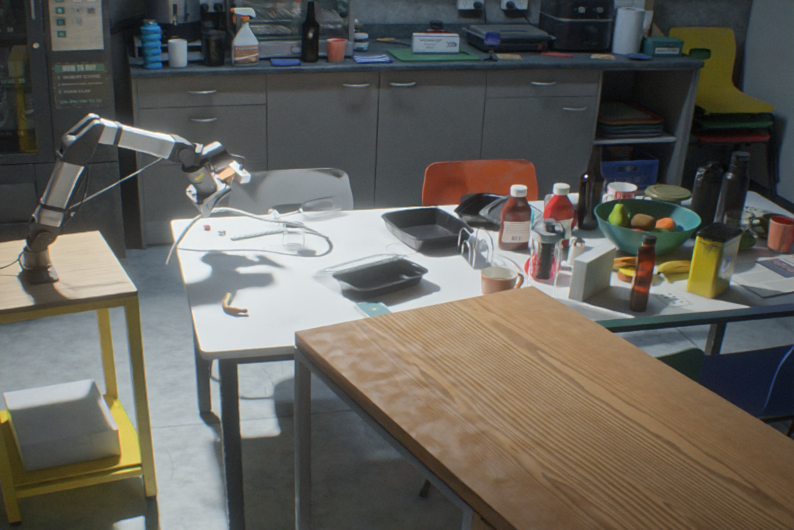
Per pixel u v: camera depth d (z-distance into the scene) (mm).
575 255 2809
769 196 5295
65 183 2549
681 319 2575
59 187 2548
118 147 4878
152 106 4243
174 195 4452
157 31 4120
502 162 3506
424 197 3454
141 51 4503
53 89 3894
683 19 5247
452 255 2861
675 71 4907
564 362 1835
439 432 1610
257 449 3131
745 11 5307
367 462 3090
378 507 2884
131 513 2807
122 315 3935
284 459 3088
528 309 2031
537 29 4763
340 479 3003
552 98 4654
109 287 2558
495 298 2073
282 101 4366
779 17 5085
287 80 4328
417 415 1655
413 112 4530
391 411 1664
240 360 2385
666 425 1647
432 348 1868
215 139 4376
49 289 2534
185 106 4277
